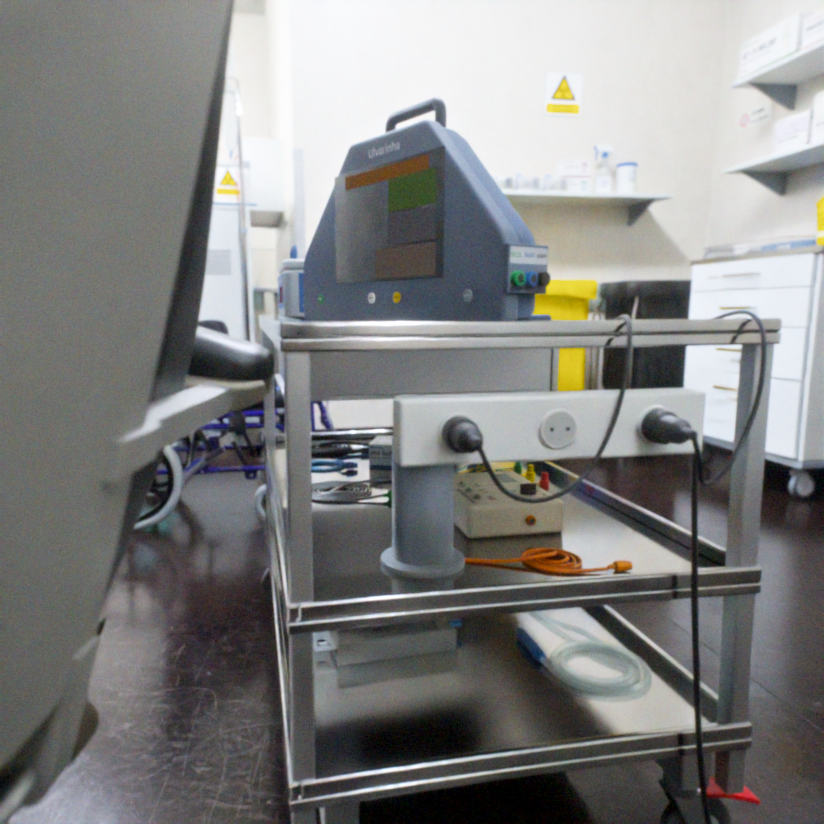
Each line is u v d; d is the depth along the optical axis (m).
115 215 0.346
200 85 0.411
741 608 0.847
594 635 1.130
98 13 0.289
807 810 1.040
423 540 0.853
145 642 1.528
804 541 2.202
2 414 0.293
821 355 2.541
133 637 1.552
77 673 0.462
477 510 0.981
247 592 1.784
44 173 0.278
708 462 3.304
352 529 1.031
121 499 0.461
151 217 0.388
